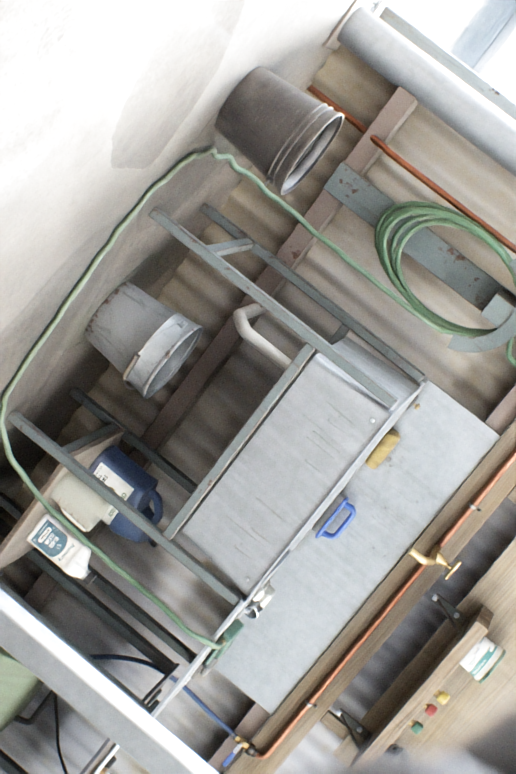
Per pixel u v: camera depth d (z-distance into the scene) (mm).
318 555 4724
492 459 4525
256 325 4790
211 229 4782
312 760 4975
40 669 2747
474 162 4528
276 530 4128
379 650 4854
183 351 4501
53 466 5053
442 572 4621
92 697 2728
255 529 4146
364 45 4434
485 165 4527
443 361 4643
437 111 4425
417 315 4363
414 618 4810
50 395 4545
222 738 5047
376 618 4673
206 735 5048
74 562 4480
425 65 4405
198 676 5021
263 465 4117
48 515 4504
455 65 4595
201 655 4230
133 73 3198
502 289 4450
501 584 4563
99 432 4555
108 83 3110
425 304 4643
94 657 4968
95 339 4345
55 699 5042
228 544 4175
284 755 4846
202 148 4087
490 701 4628
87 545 4199
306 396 4057
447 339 4635
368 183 4505
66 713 5184
